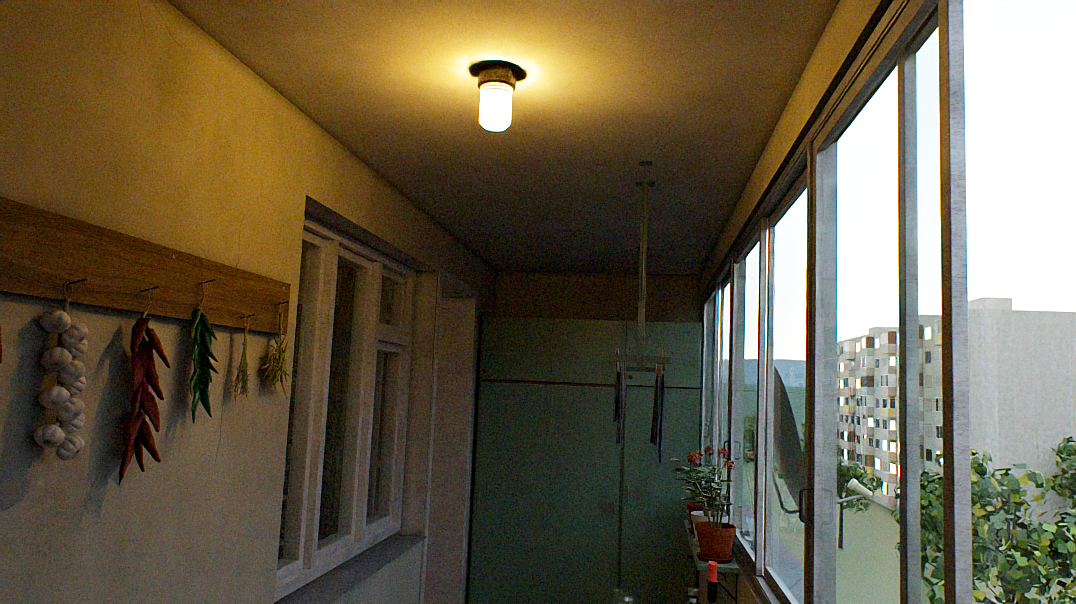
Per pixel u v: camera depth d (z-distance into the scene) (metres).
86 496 1.647
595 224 4.201
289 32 2.013
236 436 2.251
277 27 1.987
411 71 2.231
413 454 4.277
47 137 1.511
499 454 5.386
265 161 2.374
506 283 6.042
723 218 3.921
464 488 5.199
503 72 2.156
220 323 2.112
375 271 3.780
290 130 2.533
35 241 1.464
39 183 1.495
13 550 1.459
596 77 2.215
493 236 4.673
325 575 3.313
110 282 1.673
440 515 5.202
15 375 1.451
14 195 1.437
